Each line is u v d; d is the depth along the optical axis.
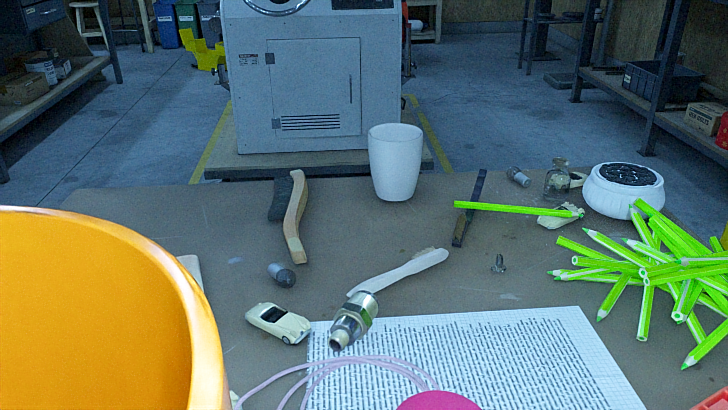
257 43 2.408
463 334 0.570
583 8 4.952
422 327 0.581
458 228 0.720
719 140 2.448
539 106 3.781
